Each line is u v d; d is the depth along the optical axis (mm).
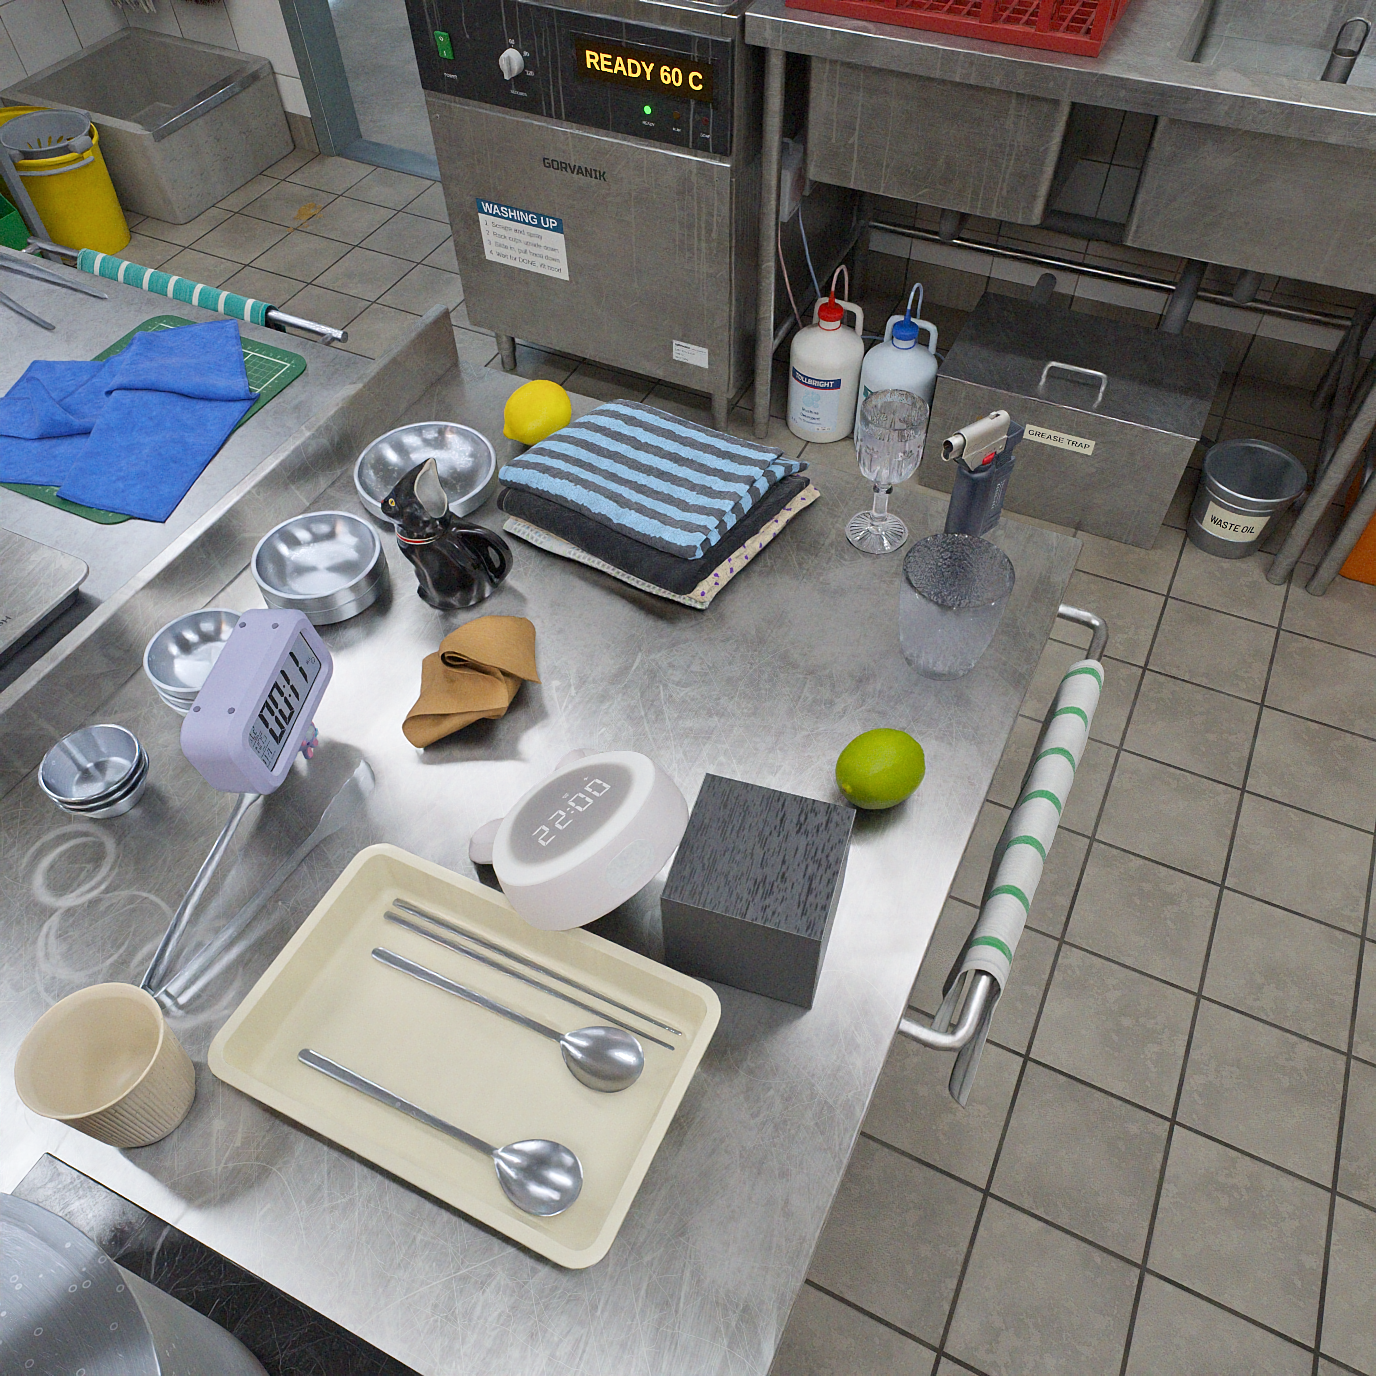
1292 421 2483
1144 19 1758
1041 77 1688
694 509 994
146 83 3384
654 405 2565
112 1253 671
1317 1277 1426
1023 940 1715
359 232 3057
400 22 3919
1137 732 1959
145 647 960
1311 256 1775
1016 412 2148
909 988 769
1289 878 1776
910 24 1756
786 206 2158
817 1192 688
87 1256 464
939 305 2795
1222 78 1626
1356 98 1576
